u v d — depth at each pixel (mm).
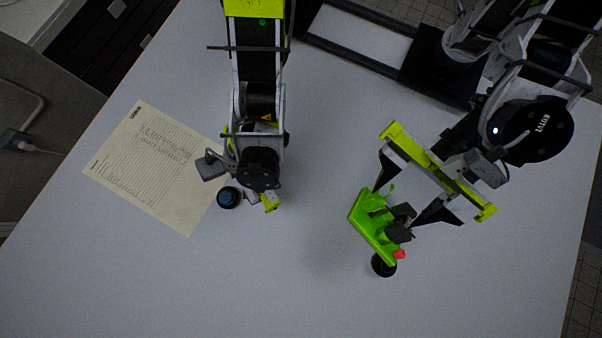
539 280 546
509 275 548
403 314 527
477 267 551
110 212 566
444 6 1795
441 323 524
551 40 311
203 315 521
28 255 542
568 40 278
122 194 575
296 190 583
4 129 1072
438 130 623
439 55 576
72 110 1295
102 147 599
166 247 550
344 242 558
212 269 541
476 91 649
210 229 560
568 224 575
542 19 275
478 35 481
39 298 524
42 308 519
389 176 372
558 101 242
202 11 693
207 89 639
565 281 547
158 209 568
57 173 584
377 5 1788
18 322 513
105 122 615
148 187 579
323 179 590
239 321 519
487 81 656
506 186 593
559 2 269
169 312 521
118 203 570
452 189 360
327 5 704
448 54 553
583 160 611
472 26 473
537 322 527
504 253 558
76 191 575
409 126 624
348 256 552
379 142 613
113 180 582
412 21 1763
